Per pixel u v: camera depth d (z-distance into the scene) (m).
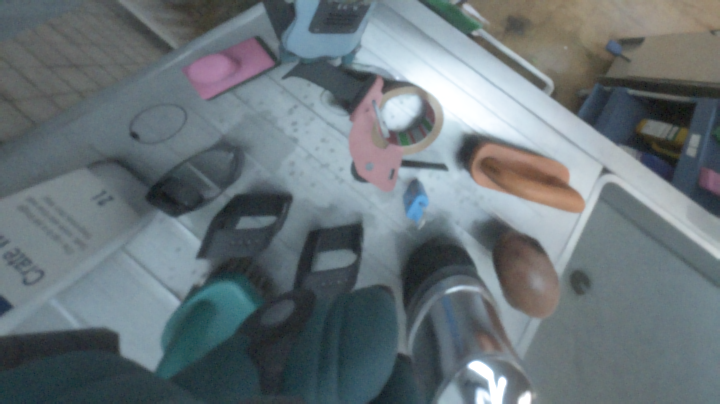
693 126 0.774
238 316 0.213
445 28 0.411
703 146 0.713
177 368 0.172
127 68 0.637
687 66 1.016
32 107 0.409
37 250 0.172
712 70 0.931
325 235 0.273
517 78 0.404
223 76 0.269
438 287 0.233
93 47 0.622
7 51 0.464
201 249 0.214
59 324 0.214
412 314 0.224
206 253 0.212
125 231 0.217
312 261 0.228
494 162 0.295
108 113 0.278
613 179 0.375
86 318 0.220
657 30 1.646
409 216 0.269
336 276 0.223
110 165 0.252
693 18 1.777
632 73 1.184
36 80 0.453
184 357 0.178
